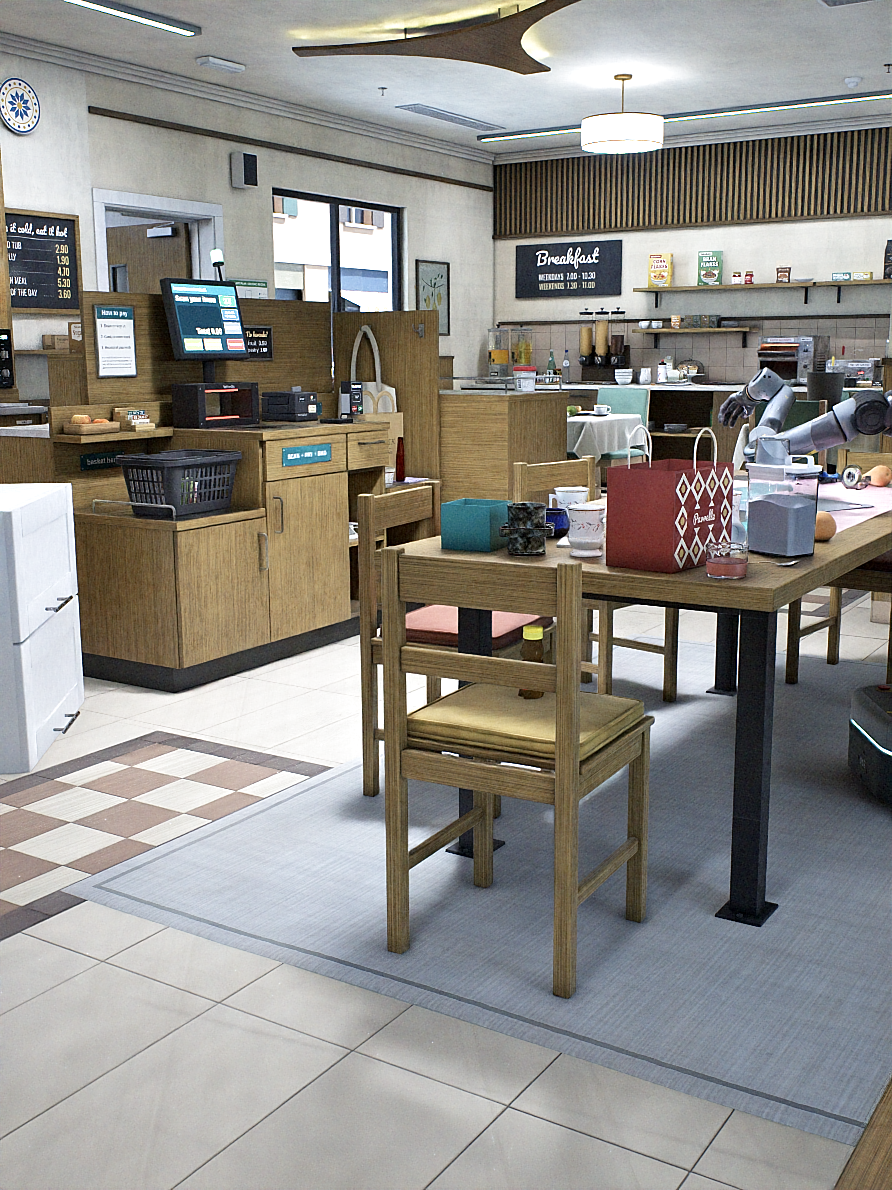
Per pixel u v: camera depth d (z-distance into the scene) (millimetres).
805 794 3442
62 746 3924
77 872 2970
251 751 3862
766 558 2657
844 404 3316
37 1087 2100
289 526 4870
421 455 5781
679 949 2558
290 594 4914
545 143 10822
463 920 2696
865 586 4346
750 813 2654
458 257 11127
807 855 3027
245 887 2867
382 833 3183
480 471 5654
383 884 2878
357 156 9794
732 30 7024
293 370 5764
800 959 2511
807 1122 1981
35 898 2830
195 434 4866
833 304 10061
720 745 3873
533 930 2647
